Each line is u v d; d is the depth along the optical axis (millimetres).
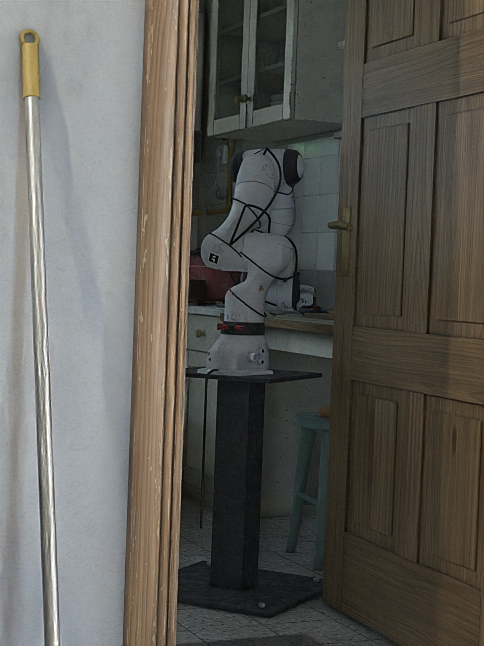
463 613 2884
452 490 2944
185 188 2123
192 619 3346
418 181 3115
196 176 6420
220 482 3637
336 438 3495
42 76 2032
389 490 3220
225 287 4949
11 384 2036
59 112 2046
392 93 3245
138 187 2103
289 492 4843
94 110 2068
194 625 3289
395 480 3203
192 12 2113
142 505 2109
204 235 6353
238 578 3615
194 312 4938
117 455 2111
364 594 3325
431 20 3074
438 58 3040
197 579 3727
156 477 2117
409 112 3178
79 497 2089
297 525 4193
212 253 3614
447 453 2968
